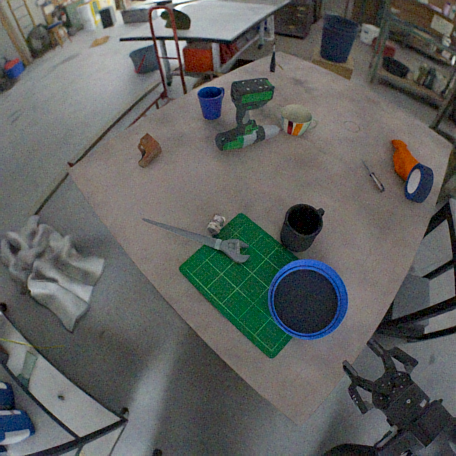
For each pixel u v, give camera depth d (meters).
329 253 0.584
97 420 0.869
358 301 0.520
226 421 1.002
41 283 1.250
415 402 0.248
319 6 3.619
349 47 1.325
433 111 2.246
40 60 3.773
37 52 4.226
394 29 3.454
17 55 3.750
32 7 3.266
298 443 0.917
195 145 0.784
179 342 1.213
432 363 1.027
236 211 0.653
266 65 1.068
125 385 1.093
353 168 0.719
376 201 0.655
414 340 1.027
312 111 0.866
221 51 2.125
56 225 1.602
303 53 2.832
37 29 3.452
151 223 0.602
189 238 0.593
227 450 0.920
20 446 0.468
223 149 0.731
